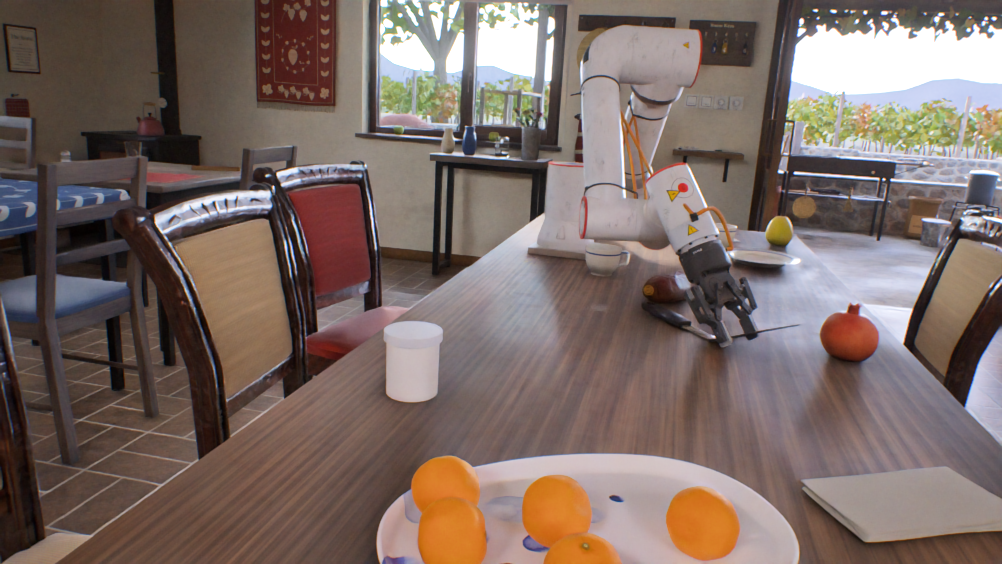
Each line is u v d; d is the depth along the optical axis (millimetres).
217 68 5148
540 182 4704
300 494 664
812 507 694
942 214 7620
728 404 932
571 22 4525
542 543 581
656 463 729
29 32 4702
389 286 4382
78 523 1856
